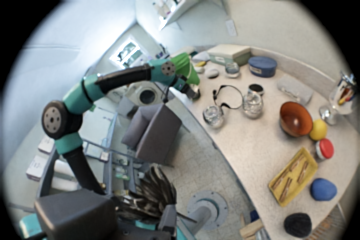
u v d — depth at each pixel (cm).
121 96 219.8
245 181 22.0
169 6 21.6
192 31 49.9
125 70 17.8
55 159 42.1
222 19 22.1
